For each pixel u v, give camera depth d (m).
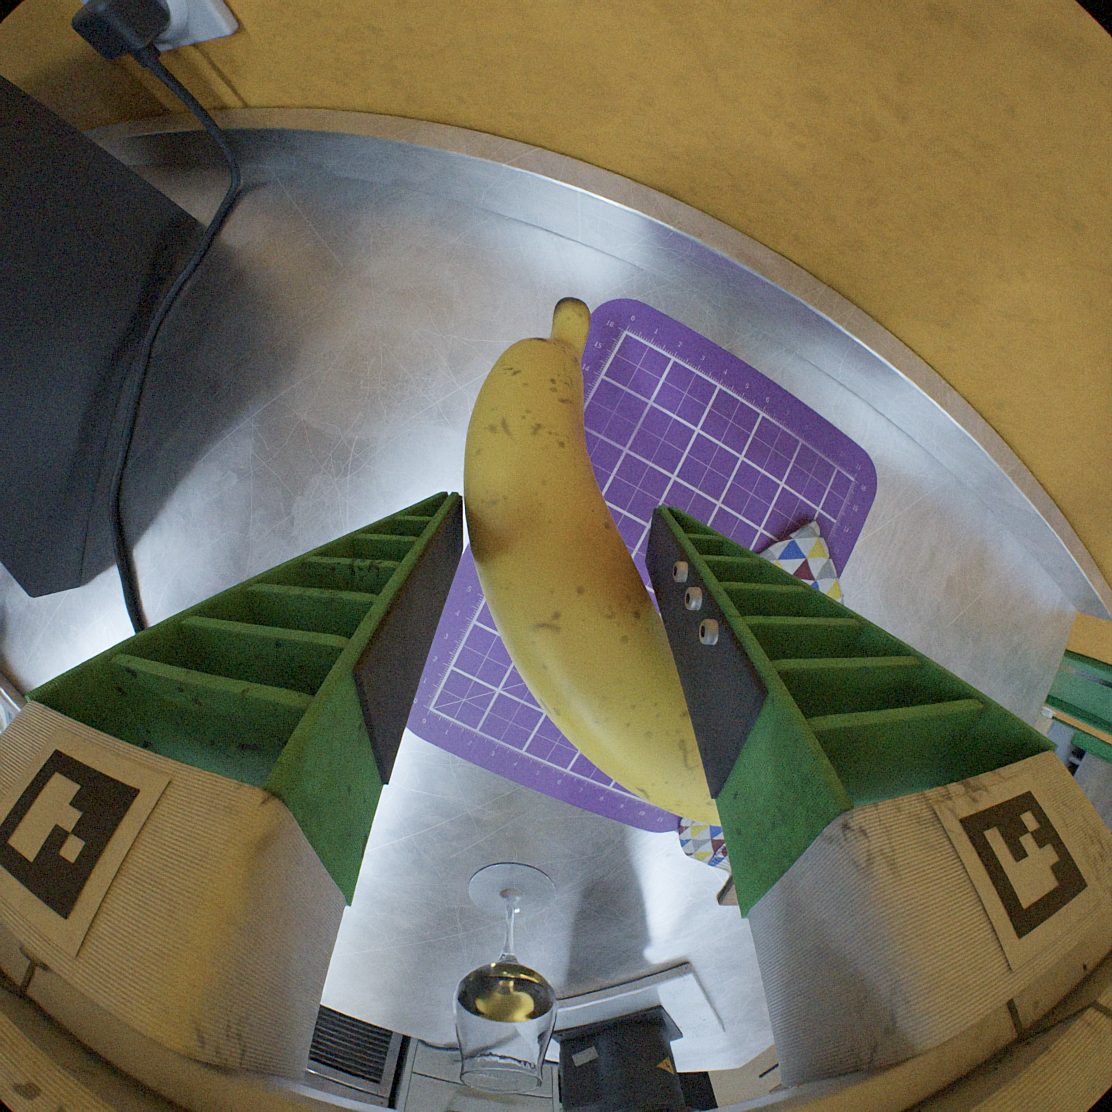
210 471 0.206
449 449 0.208
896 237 0.113
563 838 0.235
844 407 0.209
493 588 0.091
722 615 0.062
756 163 0.118
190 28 0.064
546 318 0.201
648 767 0.085
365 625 0.052
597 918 0.244
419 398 0.205
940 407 0.167
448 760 0.227
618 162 0.150
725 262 0.162
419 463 0.209
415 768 0.227
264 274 0.193
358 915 0.242
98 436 0.191
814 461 0.209
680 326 0.200
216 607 0.054
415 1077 0.691
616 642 0.085
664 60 0.087
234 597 0.056
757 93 0.086
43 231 0.089
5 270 0.079
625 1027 0.241
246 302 0.194
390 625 0.056
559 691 0.086
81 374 0.159
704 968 0.257
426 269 0.196
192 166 0.177
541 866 0.237
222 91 0.123
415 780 0.228
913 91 0.054
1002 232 0.076
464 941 0.246
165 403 0.199
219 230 0.187
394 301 0.198
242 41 0.087
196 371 0.198
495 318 0.201
